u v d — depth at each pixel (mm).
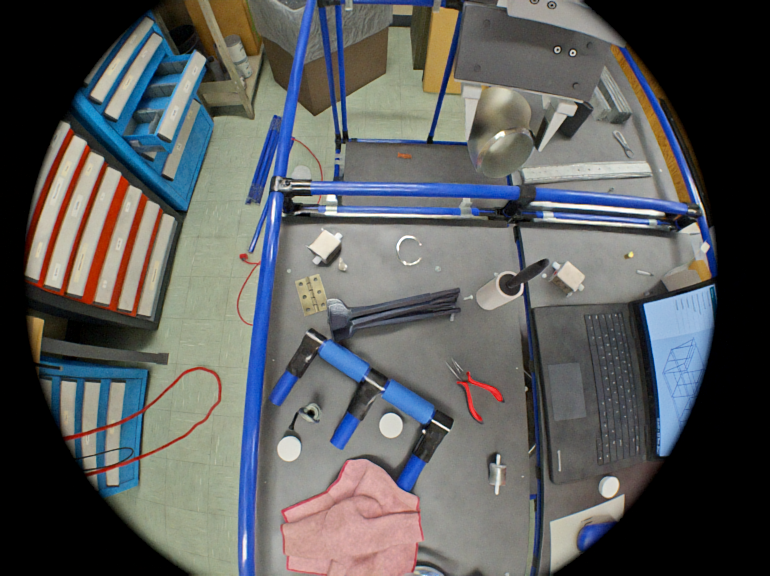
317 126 1842
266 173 1710
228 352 1445
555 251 639
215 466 1291
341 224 655
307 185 589
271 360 571
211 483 1268
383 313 556
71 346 877
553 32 228
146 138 1130
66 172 837
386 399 523
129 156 1153
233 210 1670
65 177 836
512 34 239
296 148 1793
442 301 566
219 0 1492
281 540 478
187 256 1589
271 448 525
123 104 1030
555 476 495
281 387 524
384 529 468
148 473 1268
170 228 1452
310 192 594
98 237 1011
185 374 1410
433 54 1705
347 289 612
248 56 1884
